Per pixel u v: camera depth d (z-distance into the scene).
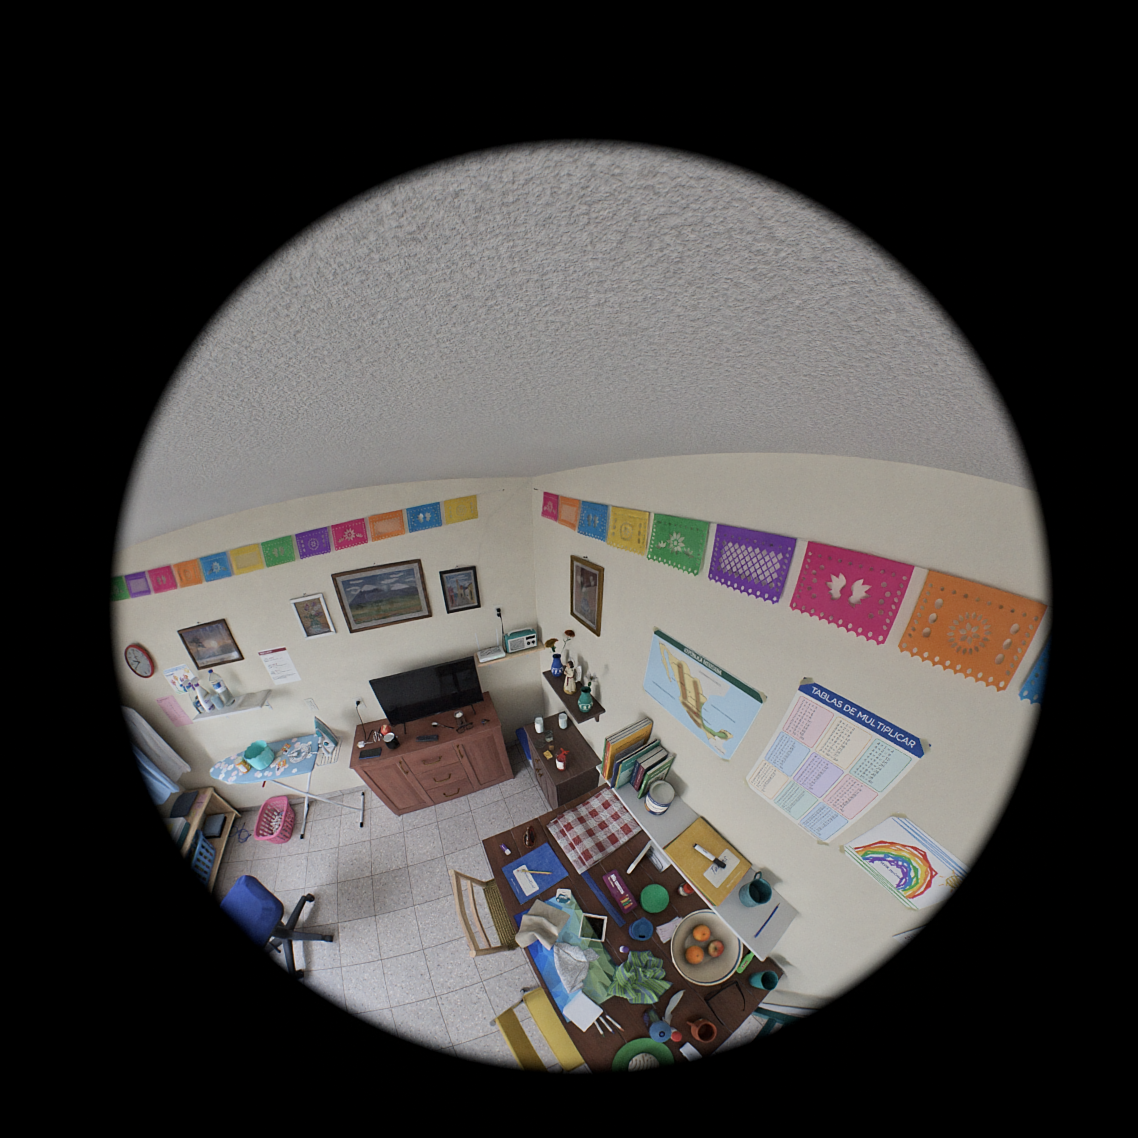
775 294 0.072
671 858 0.652
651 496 0.769
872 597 0.314
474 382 0.221
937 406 0.086
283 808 1.201
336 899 0.820
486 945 0.587
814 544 0.397
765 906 0.450
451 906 1.030
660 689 0.908
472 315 0.113
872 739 0.326
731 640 0.624
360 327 0.094
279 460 0.303
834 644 0.398
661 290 0.092
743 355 0.143
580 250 0.067
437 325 0.116
